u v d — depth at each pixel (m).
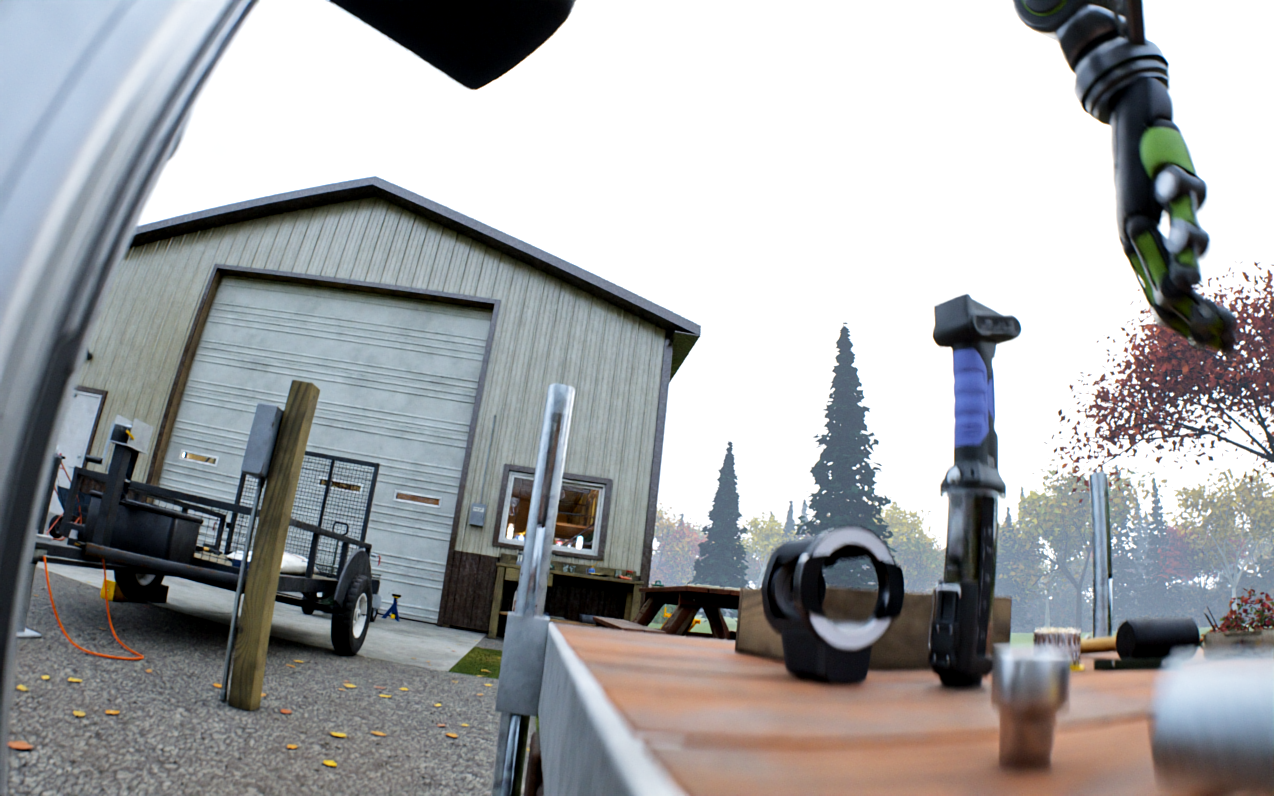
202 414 7.471
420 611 7.190
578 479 7.709
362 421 7.765
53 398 0.197
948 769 0.180
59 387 0.207
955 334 0.514
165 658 2.125
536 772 0.652
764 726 0.261
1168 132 0.235
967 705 0.333
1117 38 0.256
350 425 7.728
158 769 1.068
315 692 2.295
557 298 8.394
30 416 0.148
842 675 0.464
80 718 1.170
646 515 7.711
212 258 7.908
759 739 0.234
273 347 7.880
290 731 1.670
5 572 0.163
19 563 0.196
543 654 0.944
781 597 0.555
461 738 2.055
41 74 0.100
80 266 0.161
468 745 1.974
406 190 8.288
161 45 0.127
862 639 0.477
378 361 8.027
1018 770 0.170
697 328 8.224
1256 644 0.519
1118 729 0.221
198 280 7.804
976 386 0.499
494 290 8.330
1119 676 0.470
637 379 8.217
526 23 0.365
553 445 1.057
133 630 2.452
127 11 0.115
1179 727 0.062
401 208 8.506
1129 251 0.275
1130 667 0.524
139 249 7.810
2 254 0.096
